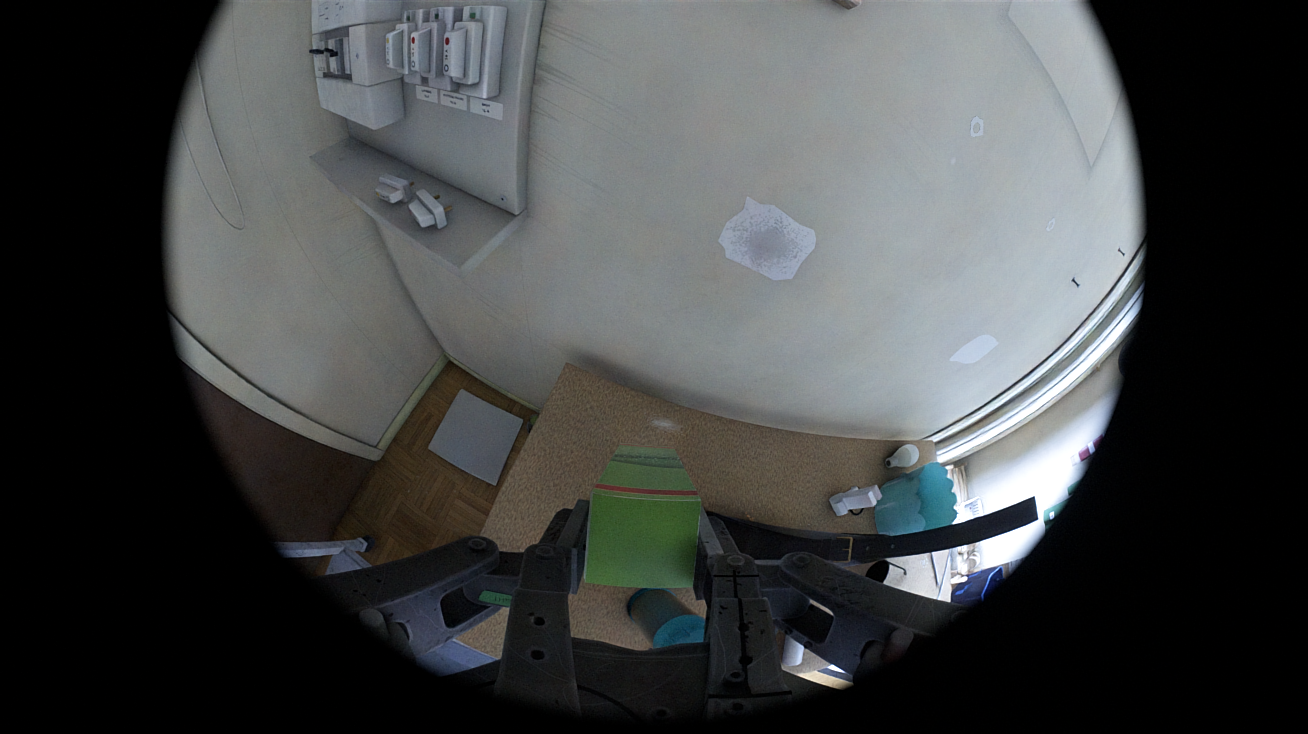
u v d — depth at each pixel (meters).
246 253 0.141
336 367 0.374
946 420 0.382
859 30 0.129
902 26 0.114
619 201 0.263
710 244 0.264
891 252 0.213
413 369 0.713
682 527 0.057
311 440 0.237
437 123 0.237
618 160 0.239
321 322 0.335
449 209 0.240
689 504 0.062
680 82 0.189
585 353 0.465
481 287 0.443
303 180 0.253
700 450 0.381
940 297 0.219
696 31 0.164
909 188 0.176
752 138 0.199
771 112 0.184
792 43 0.151
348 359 0.419
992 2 0.061
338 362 0.383
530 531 0.216
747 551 0.173
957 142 0.138
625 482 0.077
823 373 0.342
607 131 0.226
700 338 0.353
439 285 0.513
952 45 0.102
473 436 0.732
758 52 0.162
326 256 0.343
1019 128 0.099
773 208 0.226
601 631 0.112
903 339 0.268
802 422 0.458
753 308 0.298
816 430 0.476
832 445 0.411
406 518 0.382
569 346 0.466
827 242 0.229
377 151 0.292
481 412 0.815
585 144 0.238
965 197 0.157
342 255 0.389
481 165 0.254
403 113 0.236
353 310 0.439
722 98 0.188
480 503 0.559
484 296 0.459
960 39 0.095
